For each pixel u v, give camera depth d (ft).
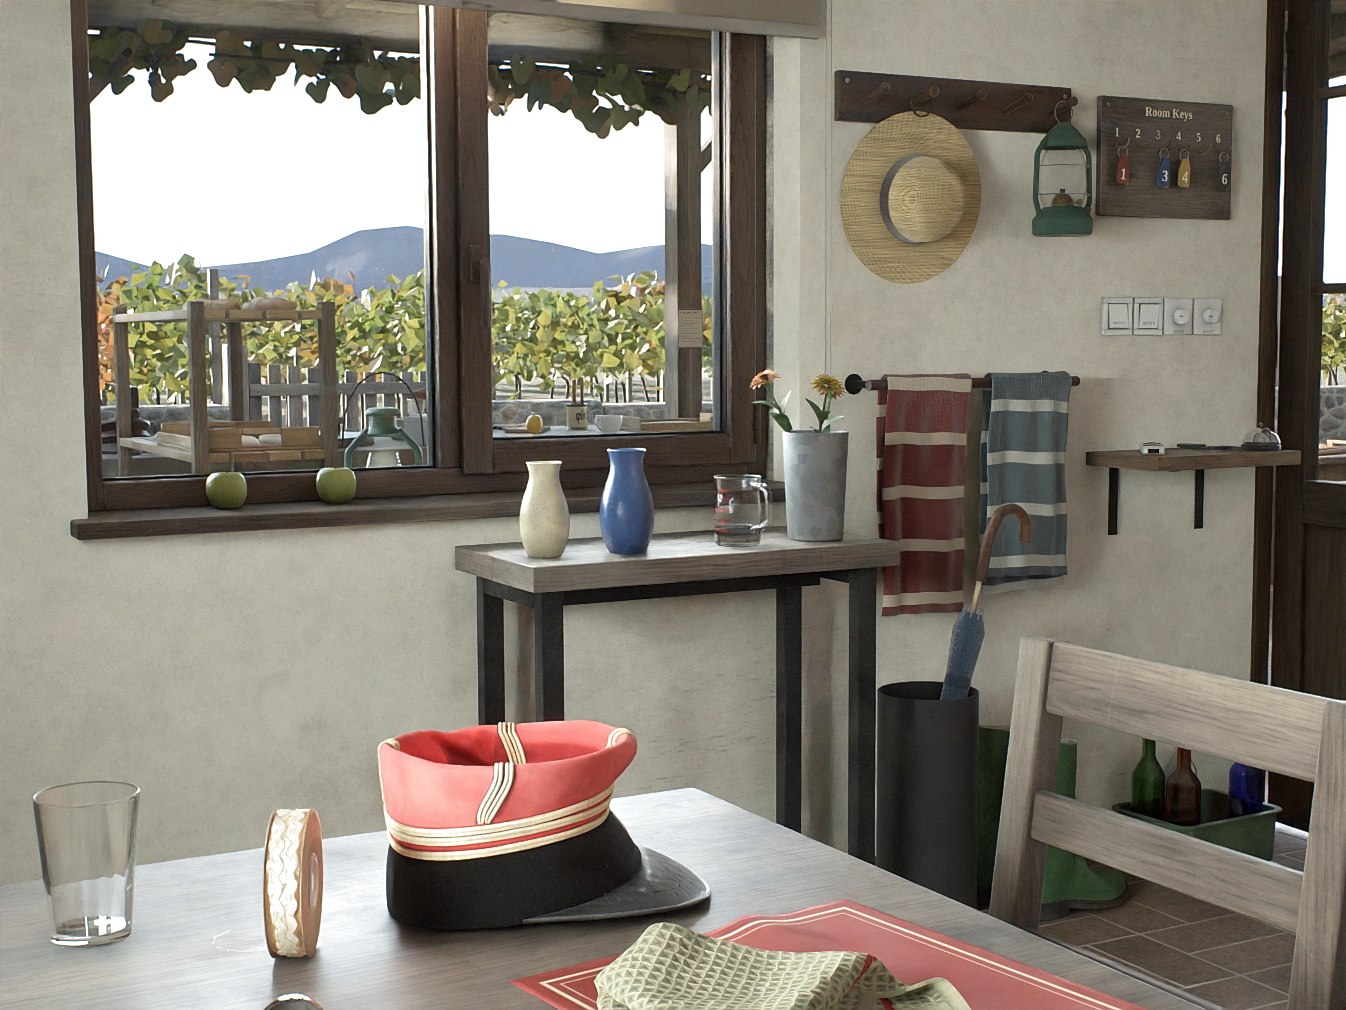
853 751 11.197
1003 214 12.784
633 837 5.120
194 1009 3.819
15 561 9.829
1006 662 13.114
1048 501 12.703
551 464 10.265
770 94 12.242
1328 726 4.489
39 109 9.705
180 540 10.240
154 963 4.103
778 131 12.175
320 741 10.722
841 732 12.479
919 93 12.138
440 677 11.049
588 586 10.072
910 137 12.192
